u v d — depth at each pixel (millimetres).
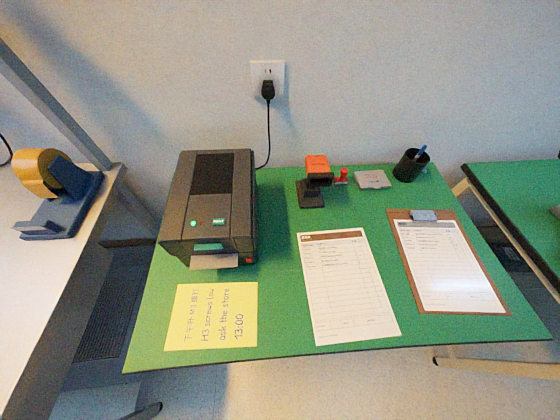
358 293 574
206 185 713
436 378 1095
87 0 441
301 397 1037
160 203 1004
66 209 607
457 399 1057
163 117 651
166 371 1076
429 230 682
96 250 703
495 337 531
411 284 589
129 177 850
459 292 581
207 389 1043
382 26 506
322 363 1110
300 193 734
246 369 1088
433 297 572
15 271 536
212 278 586
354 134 756
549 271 634
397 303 564
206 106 632
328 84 605
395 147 821
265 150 788
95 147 666
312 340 514
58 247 570
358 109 676
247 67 554
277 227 676
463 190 904
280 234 663
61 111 566
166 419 988
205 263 512
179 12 460
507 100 694
